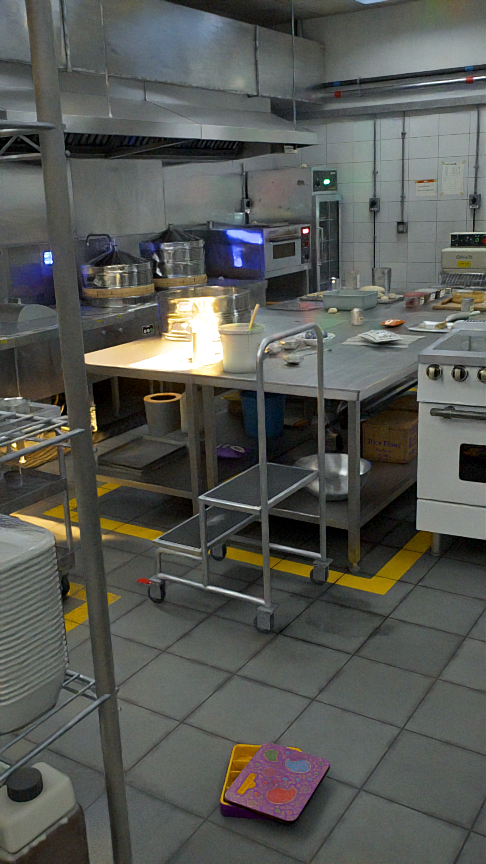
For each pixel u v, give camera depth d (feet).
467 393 10.628
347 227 28.406
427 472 11.213
